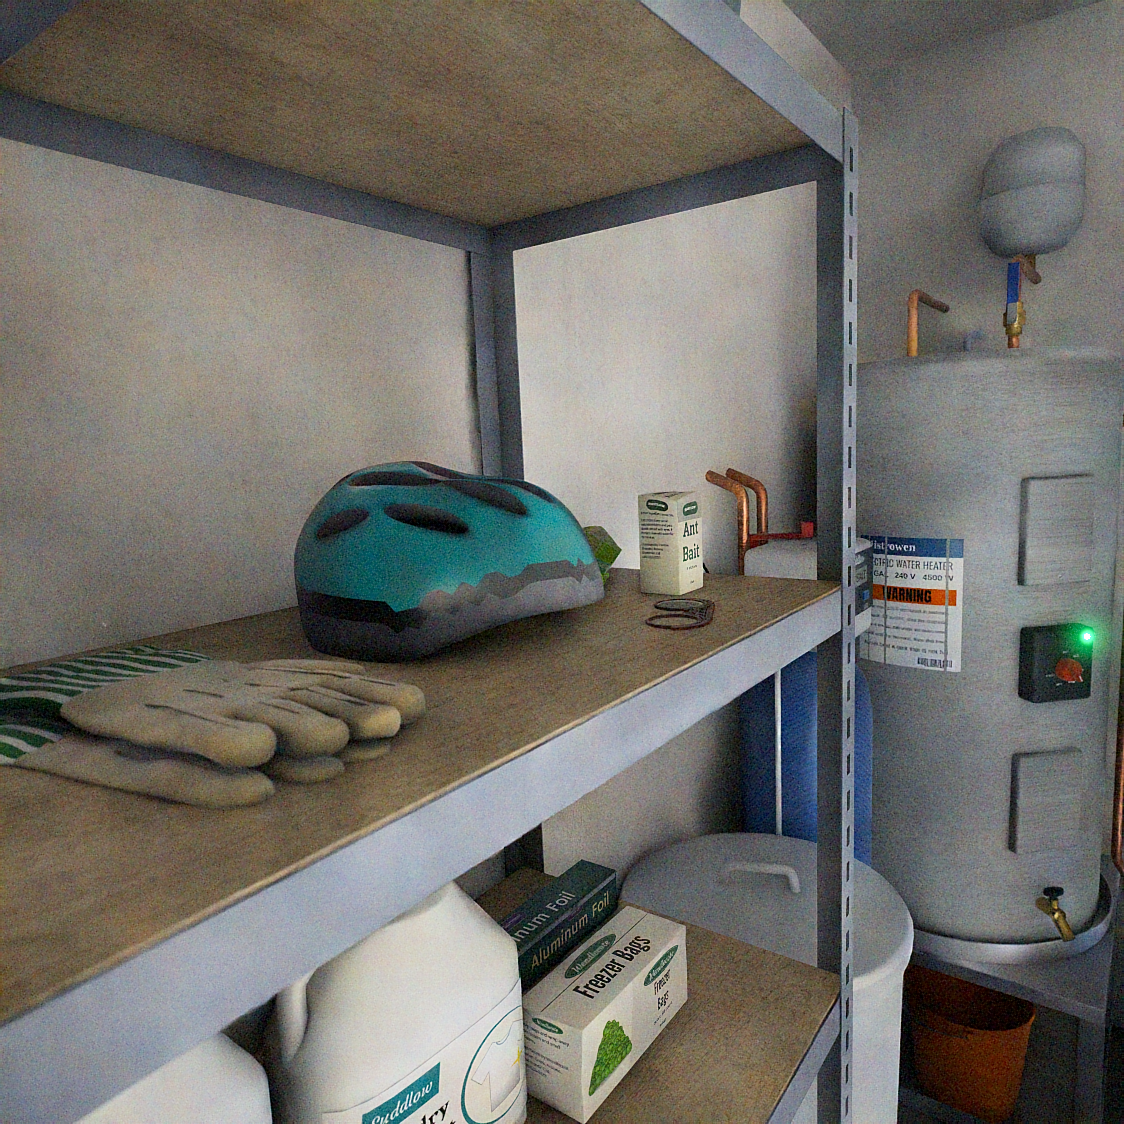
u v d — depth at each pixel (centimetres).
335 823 32.1
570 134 71.2
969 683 156.9
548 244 112.7
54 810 34.5
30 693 44.1
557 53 56.5
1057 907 157.6
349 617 57.6
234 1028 78.9
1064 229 173.8
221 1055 49.2
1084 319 189.3
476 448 102.8
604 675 51.0
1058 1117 179.3
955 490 153.0
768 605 70.1
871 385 160.9
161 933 25.2
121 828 32.5
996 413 148.8
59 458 64.0
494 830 37.5
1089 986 153.6
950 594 155.9
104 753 39.3
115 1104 43.9
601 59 57.6
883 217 211.9
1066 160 170.0
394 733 39.6
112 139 64.4
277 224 78.6
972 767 158.9
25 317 61.7
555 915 90.3
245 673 46.0
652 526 77.1
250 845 30.5
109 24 50.2
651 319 136.0
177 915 26.0
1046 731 156.6
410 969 57.9
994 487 150.6
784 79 60.6
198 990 26.0
